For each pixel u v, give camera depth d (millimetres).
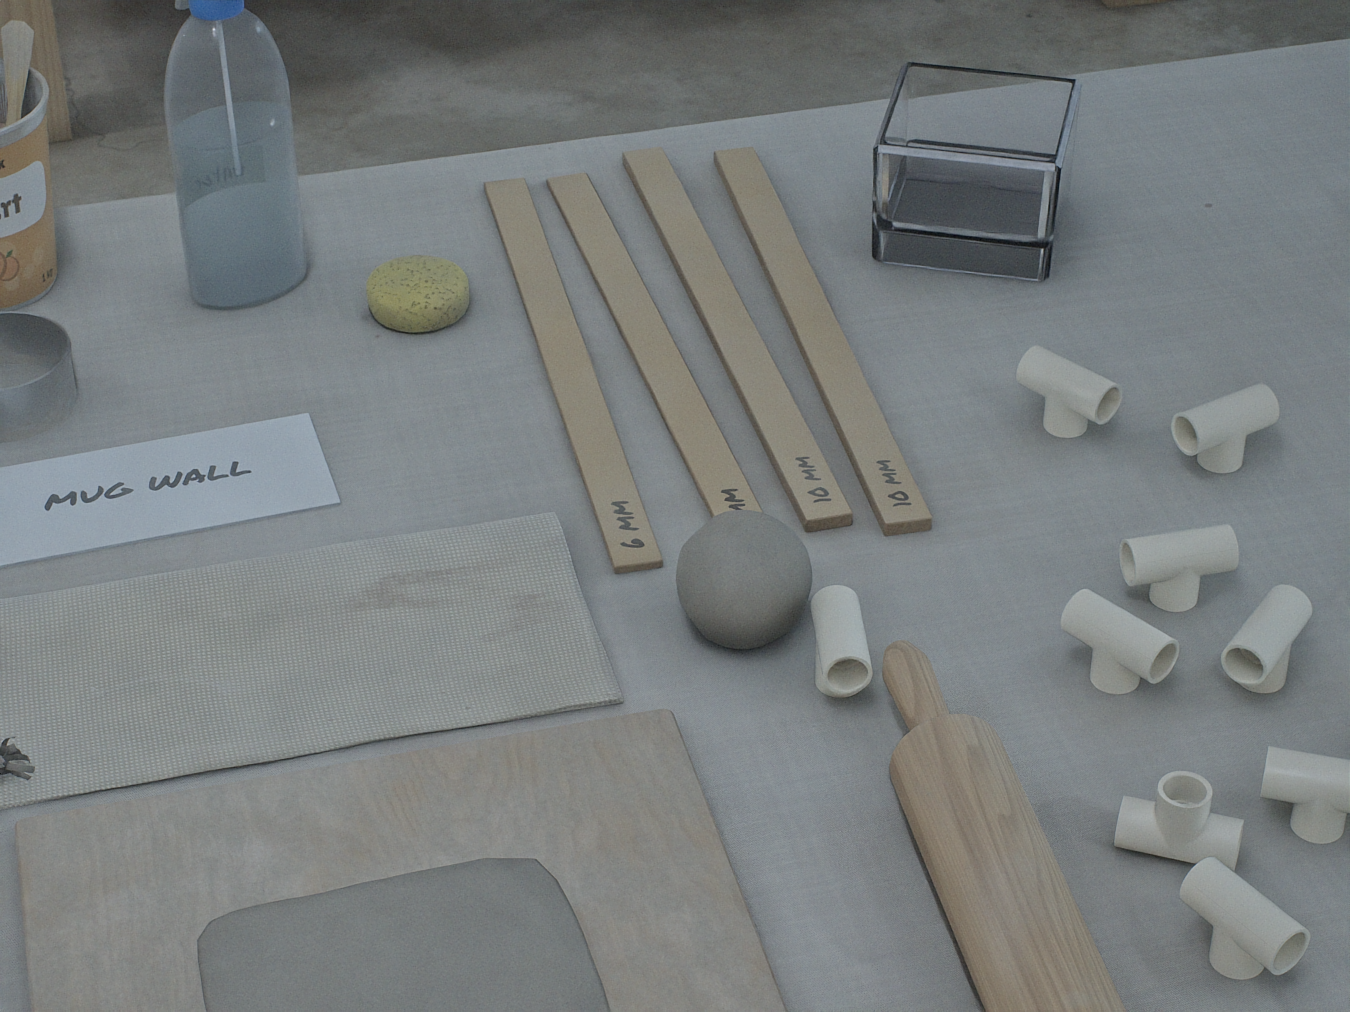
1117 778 1534
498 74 3839
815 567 1683
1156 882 1470
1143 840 1472
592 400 1813
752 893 1466
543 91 3800
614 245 1962
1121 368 1848
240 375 1849
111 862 1470
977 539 1704
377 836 1485
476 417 1809
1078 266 1948
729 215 2005
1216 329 1884
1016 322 1893
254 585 1652
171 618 1633
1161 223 1992
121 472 1761
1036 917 1365
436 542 1684
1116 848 1491
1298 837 1496
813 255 1962
